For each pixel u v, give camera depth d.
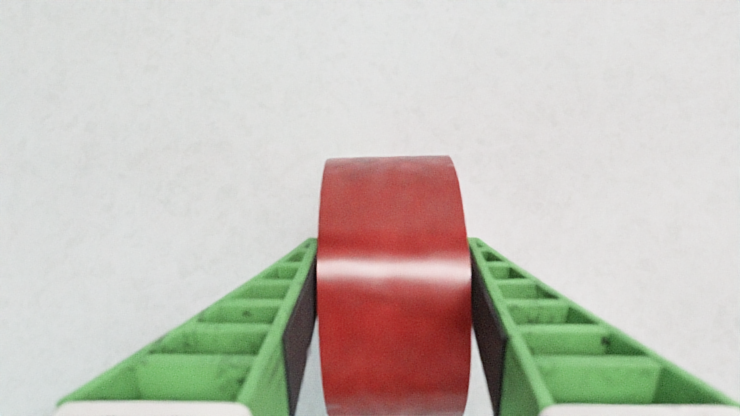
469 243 0.149
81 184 0.231
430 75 0.238
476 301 0.129
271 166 0.231
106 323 0.220
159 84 0.239
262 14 0.244
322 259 0.134
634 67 0.238
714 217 0.225
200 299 0.222
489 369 0.112
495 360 0.105
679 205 0.226
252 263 0.224
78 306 0.222
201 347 0.103
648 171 0.229
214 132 0.234
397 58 0.240
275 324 0.103
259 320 0.114
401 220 0.139
